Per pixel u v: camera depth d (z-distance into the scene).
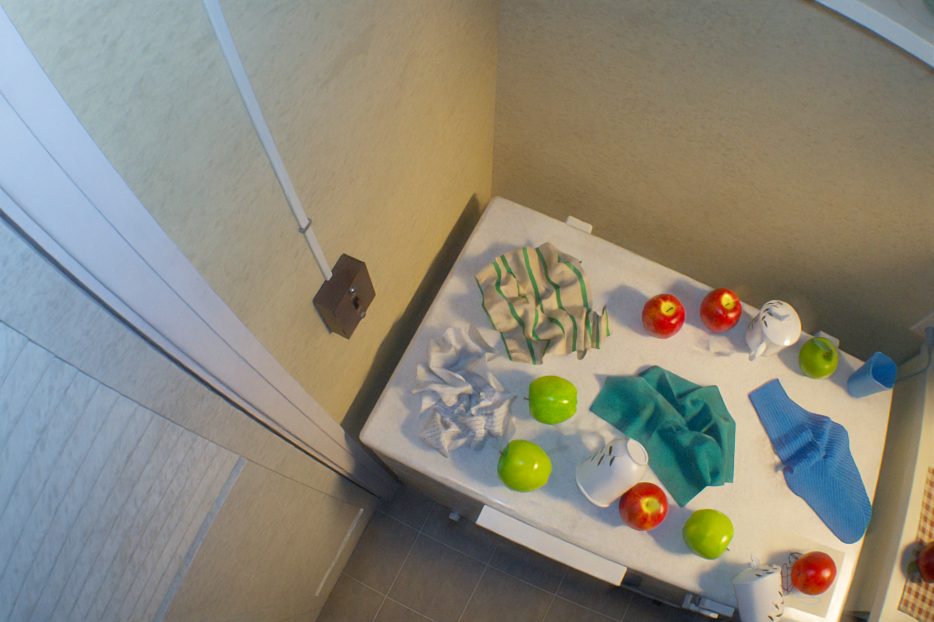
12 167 0.224
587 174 1.086
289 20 0.407
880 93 0.604
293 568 1.111
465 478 0.883
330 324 0.722
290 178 0.517
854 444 0.881
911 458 0.829
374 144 0.652
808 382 0.936
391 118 0.663
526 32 0.851
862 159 0.710
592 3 0.744
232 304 0.509
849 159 0.725
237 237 0.475
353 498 1.329
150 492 0.522
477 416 0.881
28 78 0.208
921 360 0.920
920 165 0.648
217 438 0.603
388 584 1.557
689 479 0.867
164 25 0.295
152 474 0.506
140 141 0.322
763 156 0.822
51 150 0.242
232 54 0.360
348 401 0.952
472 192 1.149
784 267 1.011
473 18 0.754
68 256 0.299
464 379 0.908
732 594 0.784
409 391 0.945
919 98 0.568
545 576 1.564
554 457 0.895
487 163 1.163
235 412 0.624
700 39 0.706
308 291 0.651
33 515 0.356
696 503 0.854
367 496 1.467
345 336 0.738
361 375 0.963
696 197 0.985
